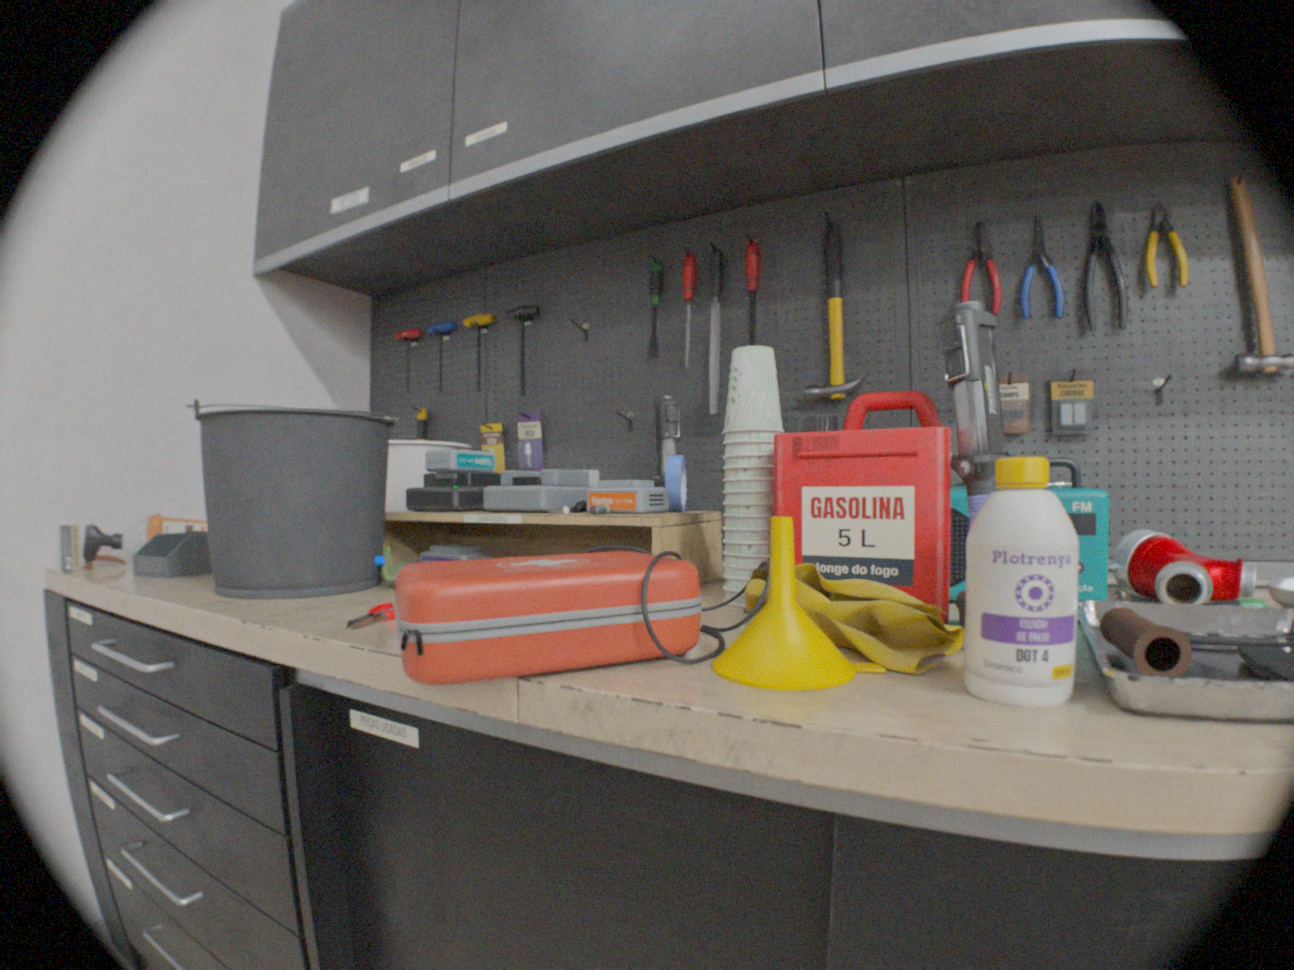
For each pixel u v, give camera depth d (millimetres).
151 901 879
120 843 926
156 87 1204
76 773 1026
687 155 1060
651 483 959
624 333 1396
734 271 1272
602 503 948
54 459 1094
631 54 952
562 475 1014
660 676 484
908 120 929
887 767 356
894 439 647
